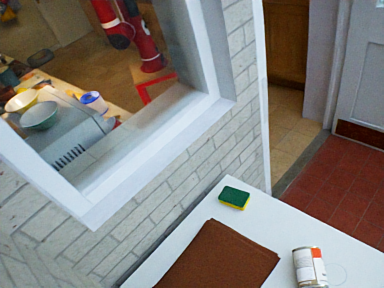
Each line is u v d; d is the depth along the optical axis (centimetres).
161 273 82.4
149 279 81.9
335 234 78.6
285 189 185.9
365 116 178.8
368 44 143.0
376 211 161.1
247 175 126.6
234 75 84.3
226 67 83.2
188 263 80.6
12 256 44.3
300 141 212.4
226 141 98.5
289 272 74.5
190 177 91.3
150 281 81.4
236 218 89.3
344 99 179.1
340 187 178.1
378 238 150.0
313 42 174.3
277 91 261.3
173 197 88.9
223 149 99.5
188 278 77.6
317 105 210.7
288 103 246.0
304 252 70.4
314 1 153.3
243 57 83.6
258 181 140.6
